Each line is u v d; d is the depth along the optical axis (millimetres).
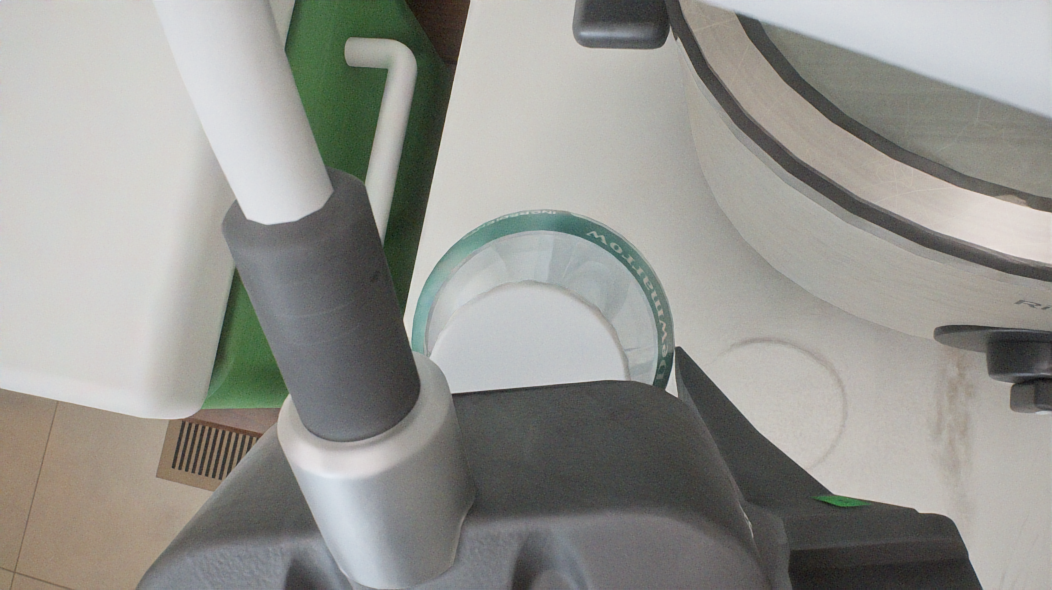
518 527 57
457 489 56
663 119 434
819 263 316
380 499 51
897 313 329
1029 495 365
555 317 131
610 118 441
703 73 249
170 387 407
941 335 325
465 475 57
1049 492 363
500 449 68
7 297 426
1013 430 371
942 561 136
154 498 1296
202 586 59
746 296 408
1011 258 220
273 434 77
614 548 57
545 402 76
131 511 1302
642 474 61
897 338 389
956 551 135
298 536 58
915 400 382
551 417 73
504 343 132
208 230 419
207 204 417
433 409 52
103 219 420
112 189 421
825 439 389
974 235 220
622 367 131
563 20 457
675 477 61
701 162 379
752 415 398
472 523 57
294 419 52
